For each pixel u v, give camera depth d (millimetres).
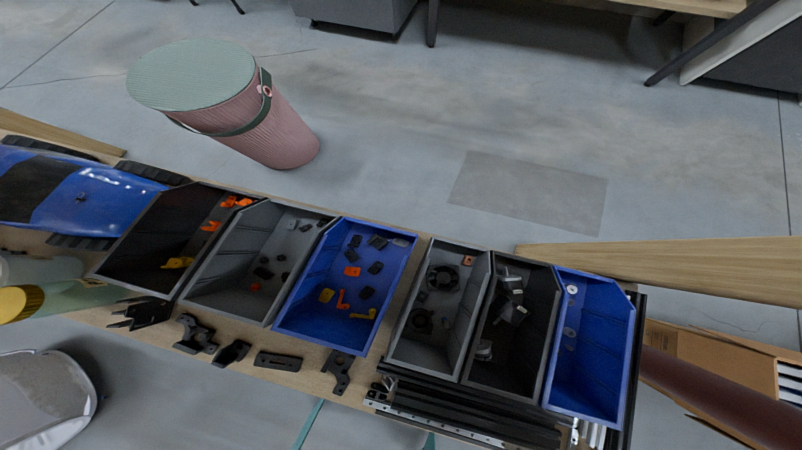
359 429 523
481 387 236
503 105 815
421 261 336
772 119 795
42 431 429
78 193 285
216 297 287
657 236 664
